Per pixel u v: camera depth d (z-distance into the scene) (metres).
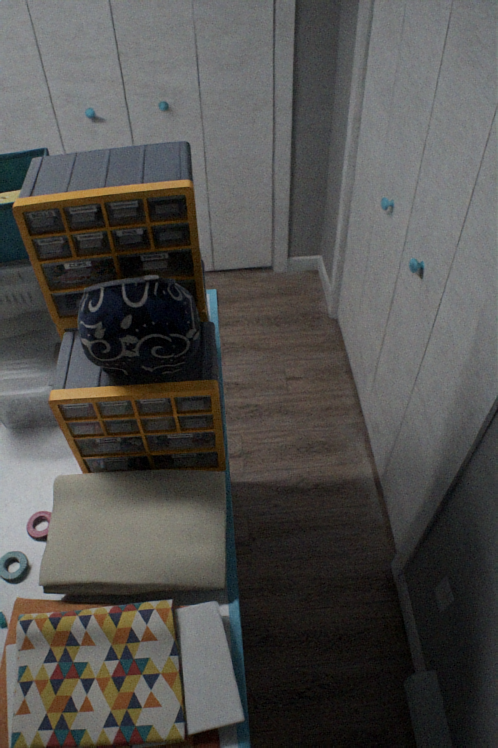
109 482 0.973
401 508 1.777
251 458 2.139
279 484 2.063
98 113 2.133
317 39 1.954
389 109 1.532
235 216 2.579
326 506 1.998
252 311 2.653
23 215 0.814
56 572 0.891
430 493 1.421
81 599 0.922
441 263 1.294
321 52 1.994
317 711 1.561
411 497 1.667
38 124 2.141
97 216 0.844
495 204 0.997
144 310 0.807
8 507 1.038
